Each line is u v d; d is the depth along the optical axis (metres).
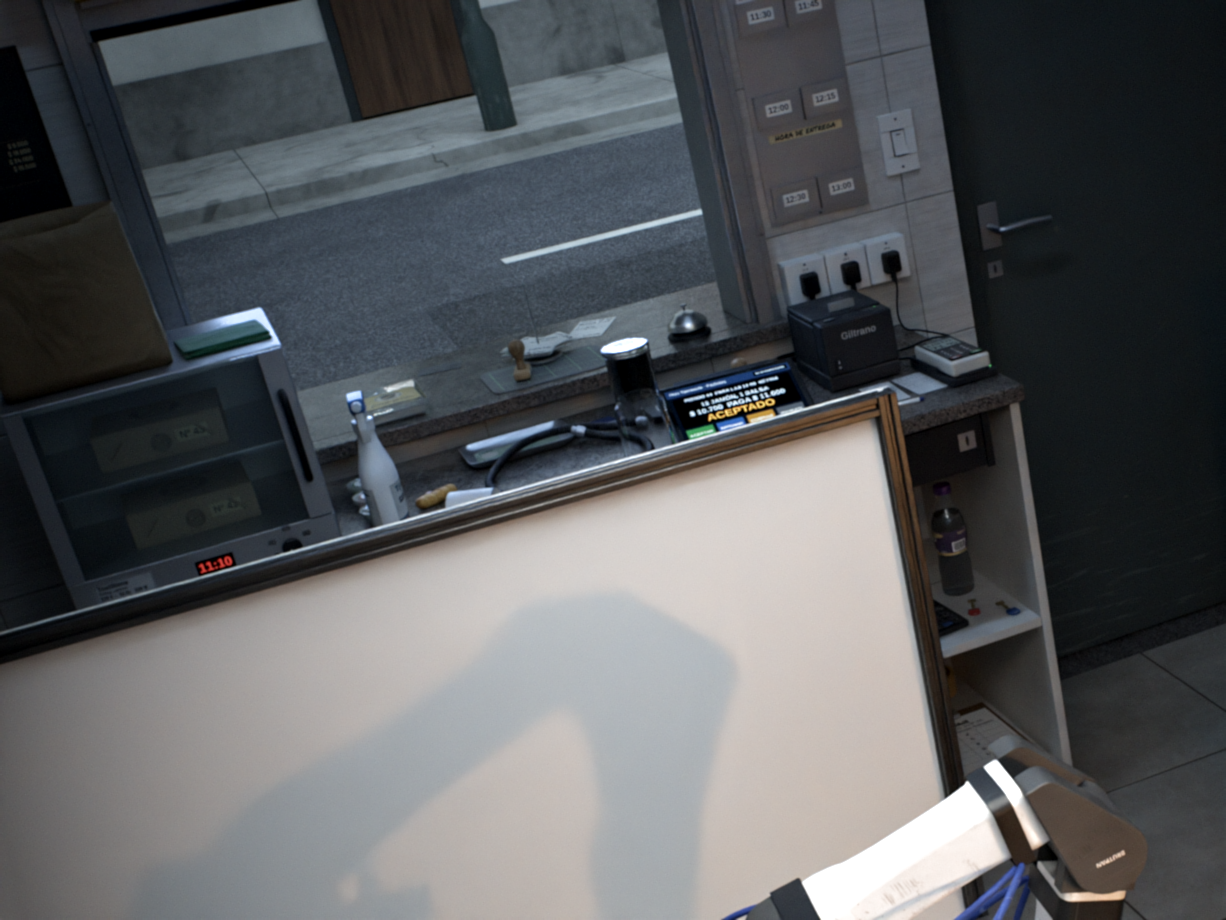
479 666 1.792
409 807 1.816
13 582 3.363
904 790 2.012
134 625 1.644
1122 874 1.477
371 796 1.798
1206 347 4.251
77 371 2.930
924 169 3.754
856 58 3.625
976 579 3.778
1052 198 3.981
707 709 1.894
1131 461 4.277
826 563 1.885
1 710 1.648
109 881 1.736
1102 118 3.962
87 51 3.092
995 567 3.710
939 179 3.774
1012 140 3.902
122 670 1.673
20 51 3.087
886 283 3.806
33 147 3.134
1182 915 3.393
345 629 1.733
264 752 1.746
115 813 1.716
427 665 1.773
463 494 3.148
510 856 1.873
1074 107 3.929
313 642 1.726
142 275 3.239
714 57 3.485
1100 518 4.298
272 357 2.974
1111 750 3.972
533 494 1.731
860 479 1.867
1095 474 4.253
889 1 3.612
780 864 1.988
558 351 3.729
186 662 1.691
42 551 3.364
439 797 1.824
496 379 3.647
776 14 3.521
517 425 3.616
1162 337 4.198
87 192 3.195
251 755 1.742
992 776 1.470
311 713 1.749
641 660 1.850
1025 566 3.561
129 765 1.705
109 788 1.706
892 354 3.509
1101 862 1.466
